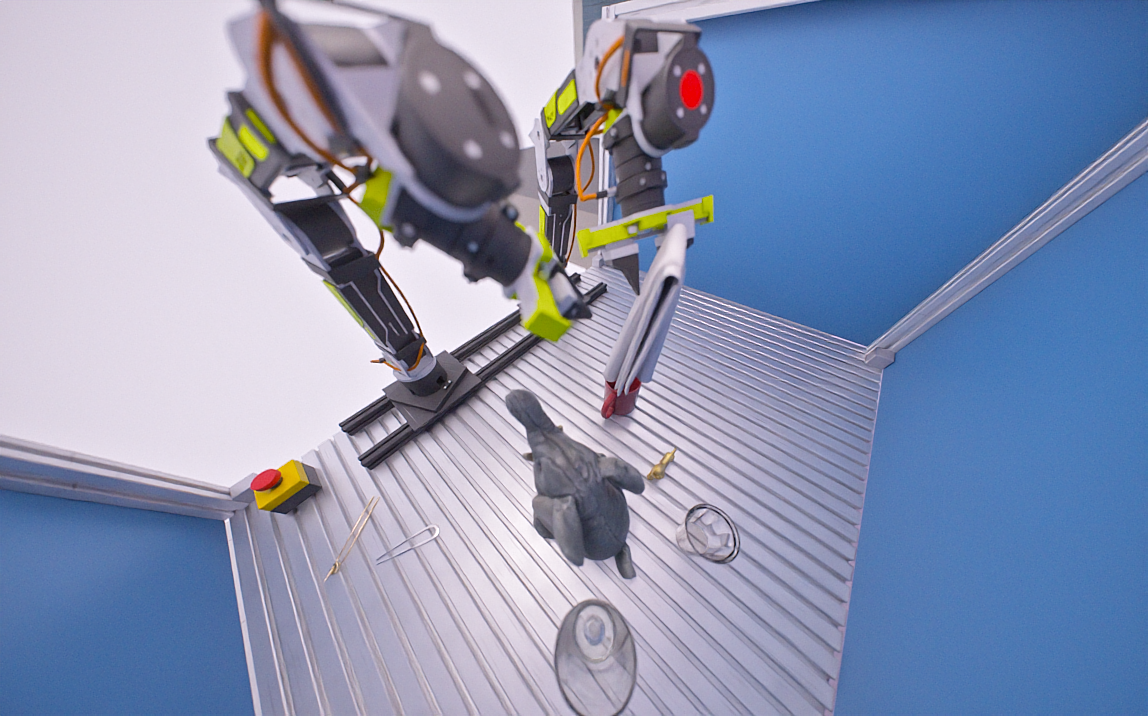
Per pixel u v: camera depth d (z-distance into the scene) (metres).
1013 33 0.365
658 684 0.335
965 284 0.502
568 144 0.464
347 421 0.597
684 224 0.326
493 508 0.495
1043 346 0.338
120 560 0.344
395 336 0.471
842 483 0.483
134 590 0.334
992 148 0.424
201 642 0.347
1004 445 0.313
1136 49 0.327
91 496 0.361
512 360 0.724
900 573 0.335
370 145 0.133
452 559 0.446
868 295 0.631
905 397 0.514
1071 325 0.322
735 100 0.578
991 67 0.388
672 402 0.621
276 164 0.196
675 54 0.211
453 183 0.136
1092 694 0.179
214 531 0.466
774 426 0.561
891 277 0.587
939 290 0.544
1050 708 0.190
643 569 0.413
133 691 0.278
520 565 0.426
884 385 0.600
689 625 0.369
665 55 0.225
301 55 0.108
